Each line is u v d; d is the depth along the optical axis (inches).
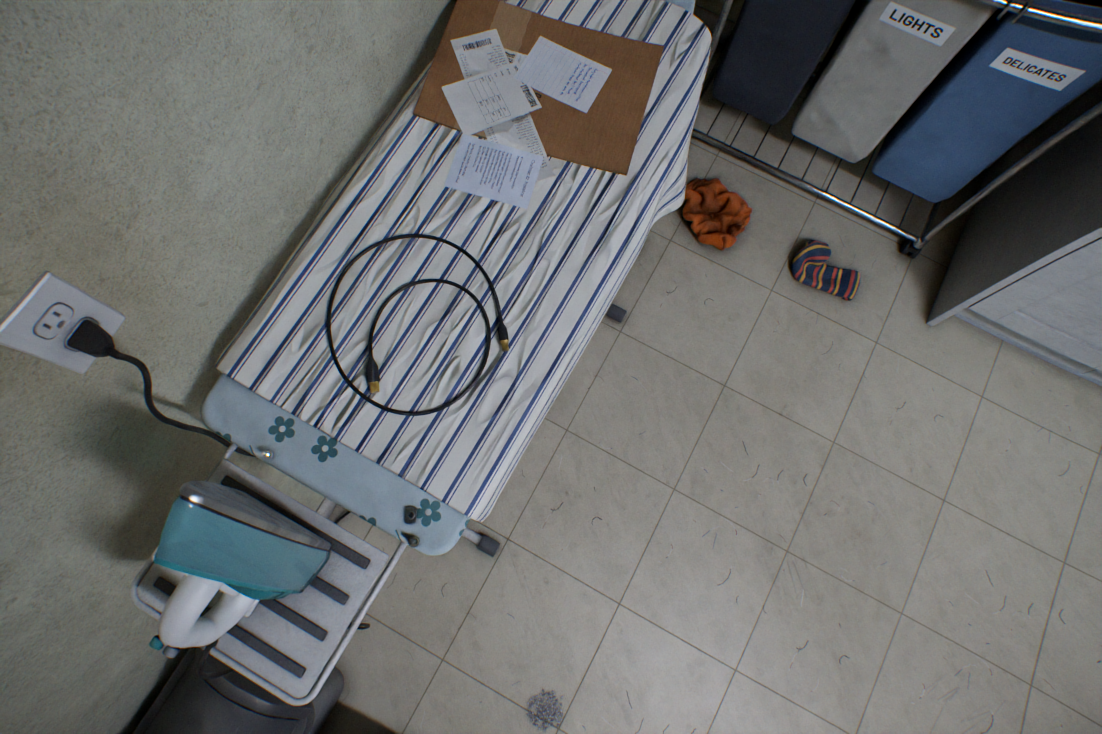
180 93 23.79
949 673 62.01
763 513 65.53
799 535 65.05
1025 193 64.02
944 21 49.94
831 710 60.90
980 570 64.57
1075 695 62.02
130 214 24.42
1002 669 62.26
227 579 23.22
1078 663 62.71
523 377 31.91
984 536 65.44
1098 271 53.58
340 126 34.31
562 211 34.42
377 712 59.95
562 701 60.59
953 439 67.98
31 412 24.74
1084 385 69.89
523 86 36.13
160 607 29.37
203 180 27.09
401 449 30.91
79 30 19.58
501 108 35.70
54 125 20.17
